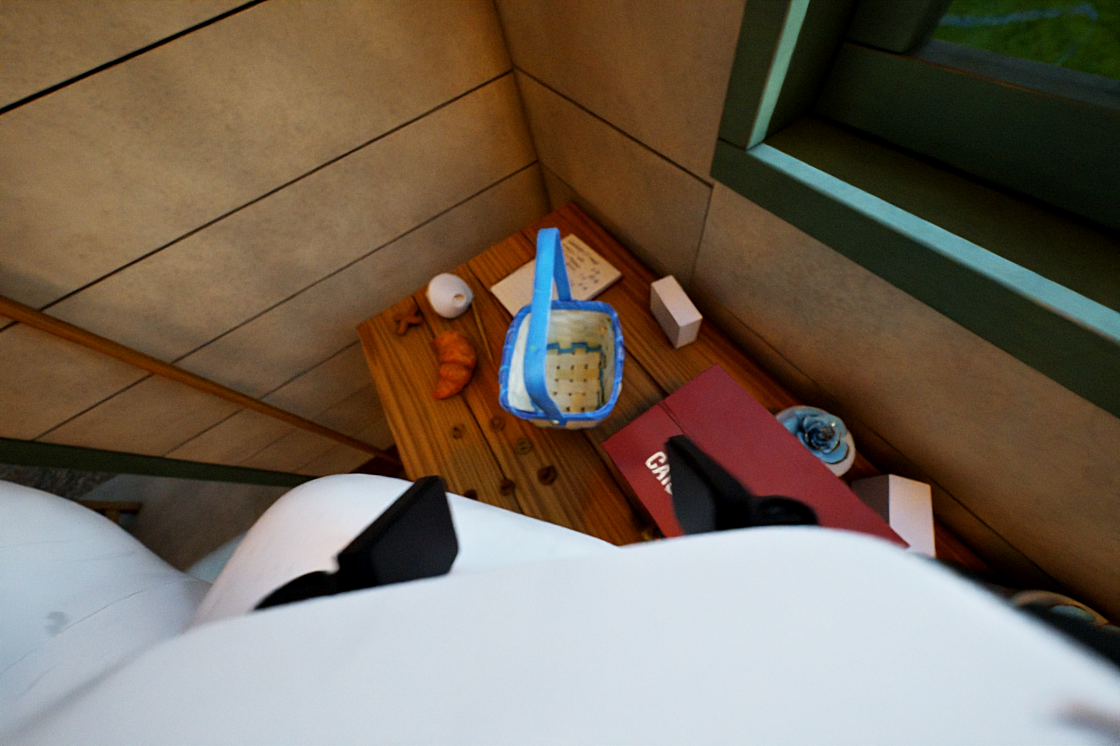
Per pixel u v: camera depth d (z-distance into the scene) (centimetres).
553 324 47.6
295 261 63.4
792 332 38.1
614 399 35.6
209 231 53.5
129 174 44.9
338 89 49.8
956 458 29.8
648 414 33.4
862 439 38.6
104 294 52.2
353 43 47.2
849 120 27.1
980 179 23.2
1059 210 21.1
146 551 16.4
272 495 150.1
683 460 8.6
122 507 153.3
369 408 105.1
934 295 22.9
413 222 70.2
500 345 56.1
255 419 84.6
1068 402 21.0
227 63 42.6
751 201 32.6
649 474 30.8
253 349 71.4
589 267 59.0
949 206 22.6
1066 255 19.7
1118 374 17.7
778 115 27.5
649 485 30.4
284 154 51.7
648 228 51.6
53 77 37.0
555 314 45.8
